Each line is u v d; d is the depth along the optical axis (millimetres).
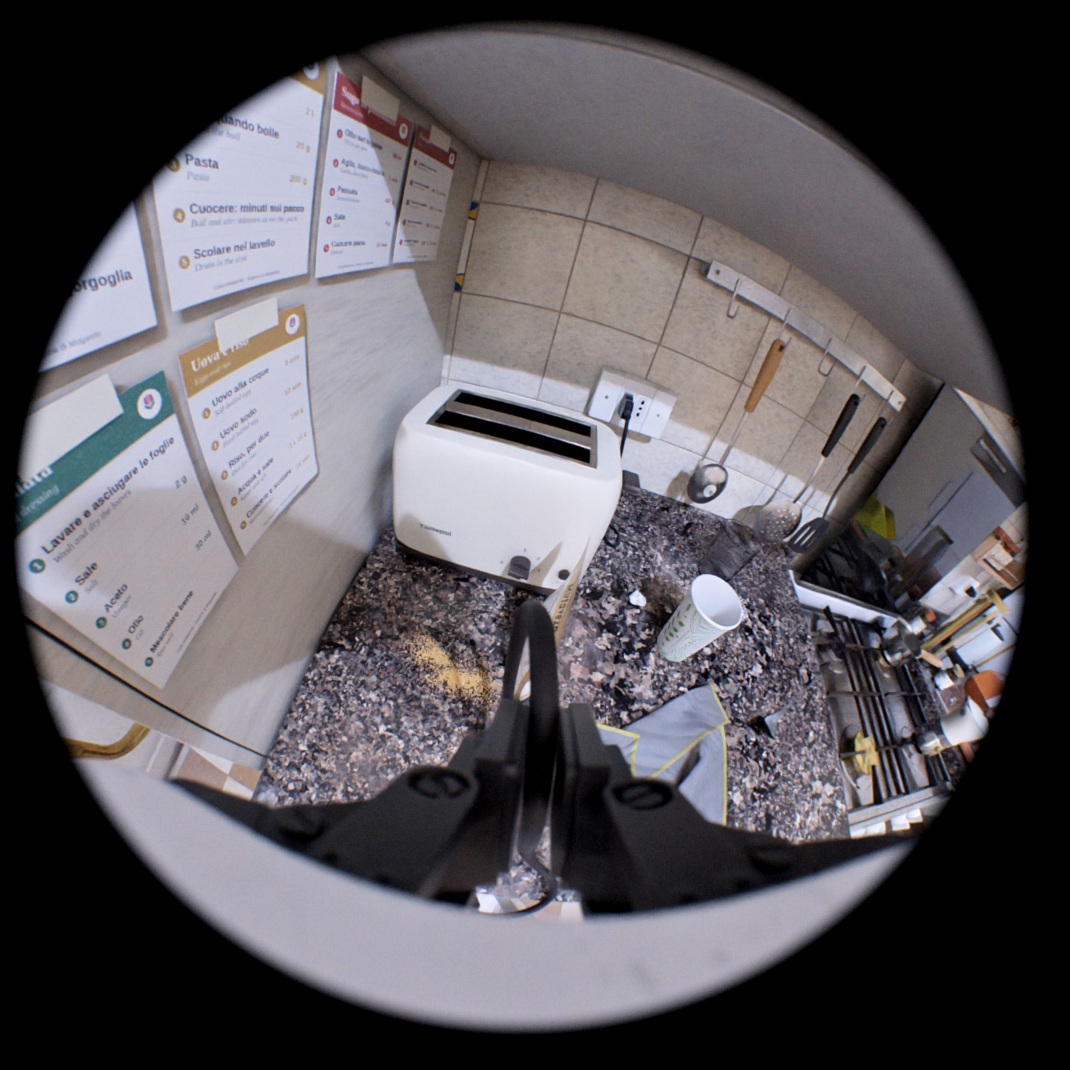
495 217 352
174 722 124
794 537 527
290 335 175
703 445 533
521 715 74
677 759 322
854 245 143
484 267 408
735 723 363
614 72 80
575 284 408
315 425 253
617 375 463
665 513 618
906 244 94
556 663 87
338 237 166
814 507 549
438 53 77
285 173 93
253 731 217
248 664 214
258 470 193
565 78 94
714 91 71
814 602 615
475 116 159
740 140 102
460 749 64
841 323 319
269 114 62
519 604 448
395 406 406
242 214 88
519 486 348
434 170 216
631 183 273
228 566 179
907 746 358
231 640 191
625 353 464
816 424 444
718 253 325
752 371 427
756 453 515
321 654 334
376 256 222
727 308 376
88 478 66
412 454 347
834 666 511
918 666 486
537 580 434
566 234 358
